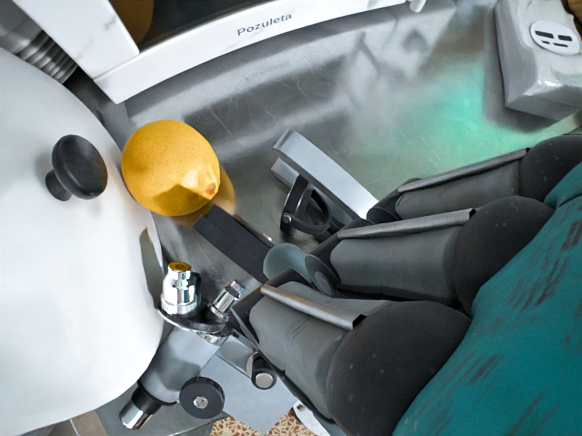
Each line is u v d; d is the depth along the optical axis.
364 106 0.318
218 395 0.203
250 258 0.200
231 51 0.322
